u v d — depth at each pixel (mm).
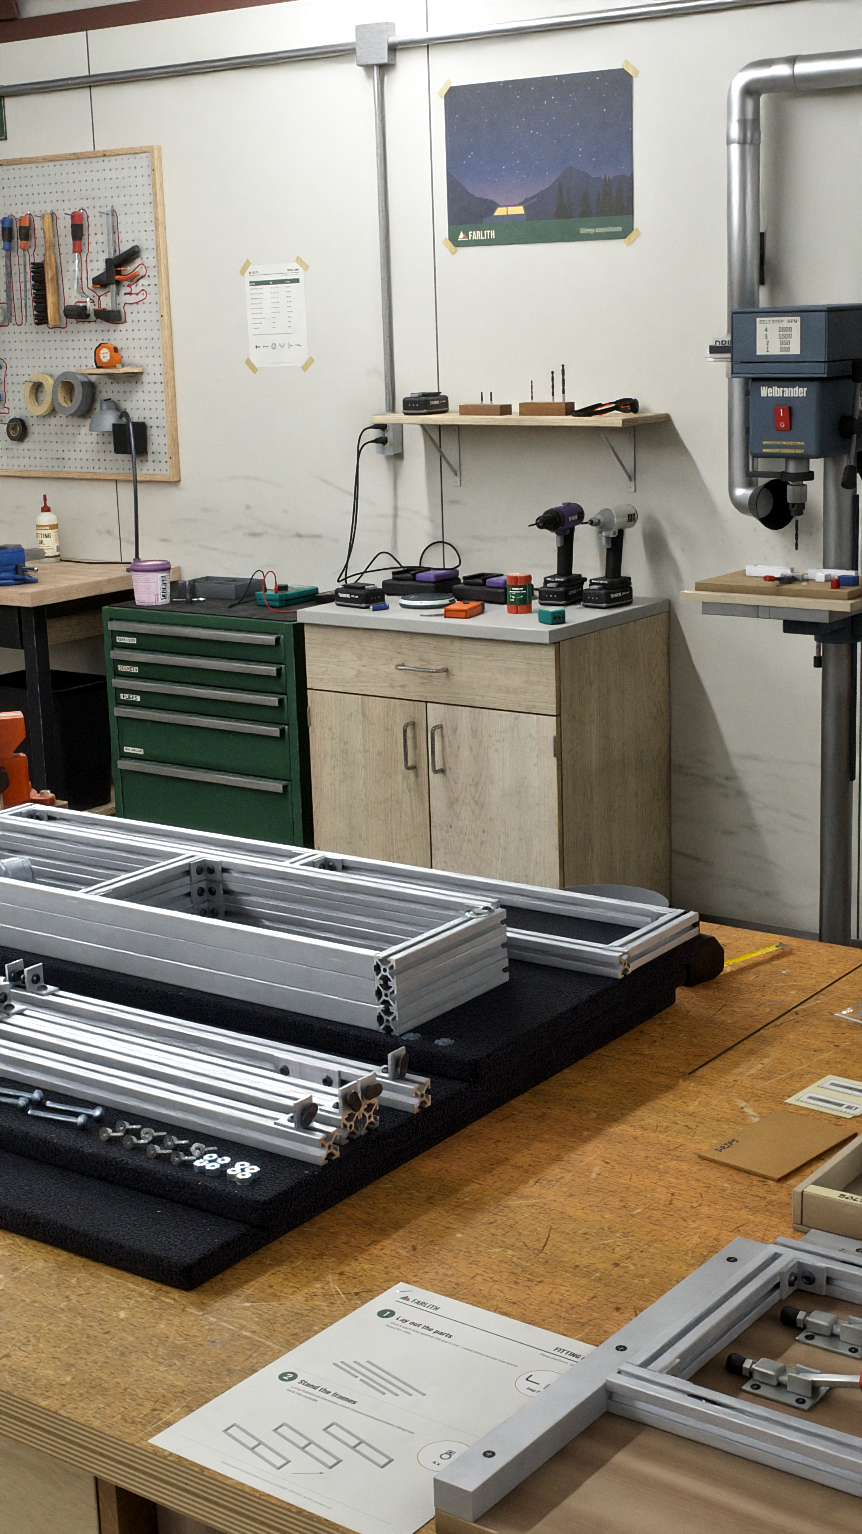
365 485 5669
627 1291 1593
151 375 6028
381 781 5152
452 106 5259
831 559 4578
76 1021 2070
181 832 2643
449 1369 1485
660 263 4996
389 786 5140
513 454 5359
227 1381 1479
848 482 4270
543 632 4742
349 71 5430
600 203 5060
